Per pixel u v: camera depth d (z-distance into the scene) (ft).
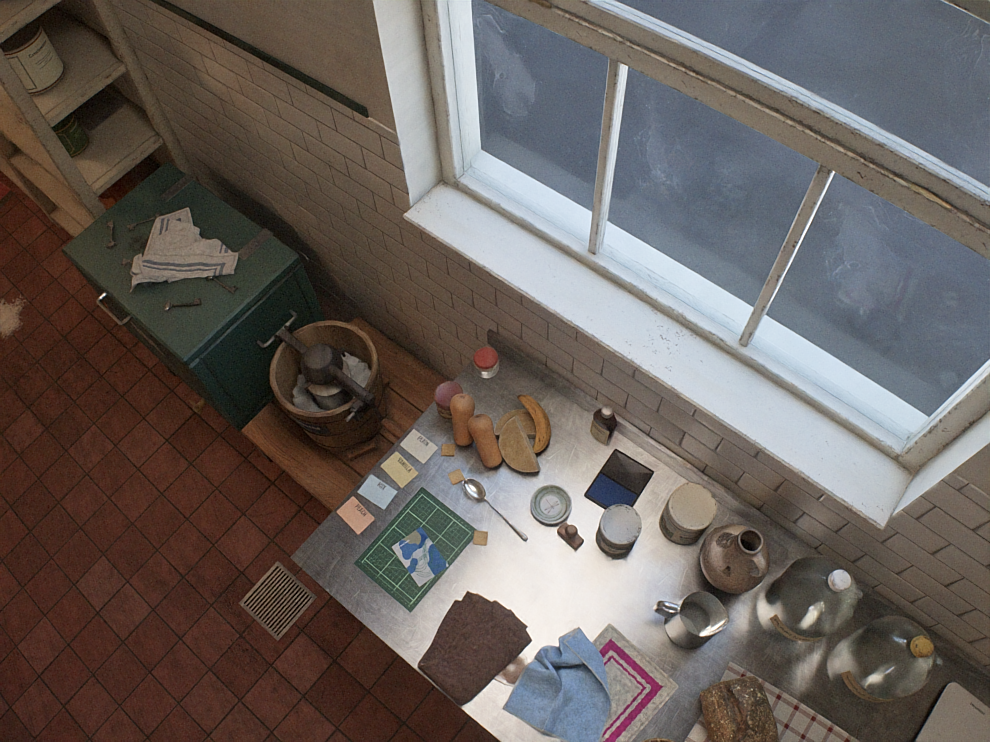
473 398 6.194
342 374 6.665
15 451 9.351
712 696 4.839
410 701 7.791
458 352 7.203
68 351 10.065
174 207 7.579
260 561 8.577
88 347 10.085
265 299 7.178
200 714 7.754
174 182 7.753
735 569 4.848
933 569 4.432
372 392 6.914
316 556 5.602
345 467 7.488
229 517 8.841
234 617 8.267
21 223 11.290
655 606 5.043
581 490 5.784
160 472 9.148
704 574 5.197
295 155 6.329
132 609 8.324
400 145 5.073
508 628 5.217
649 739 4.855
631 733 4.917
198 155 8.099
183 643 8.135
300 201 7.049
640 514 5.674
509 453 5.824
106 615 8.293
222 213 7.504
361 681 7.906
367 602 5.426
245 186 7.817
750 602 5.319
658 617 5.301
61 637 8.173
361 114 5.044
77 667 8.002
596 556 5.534
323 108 5.372
